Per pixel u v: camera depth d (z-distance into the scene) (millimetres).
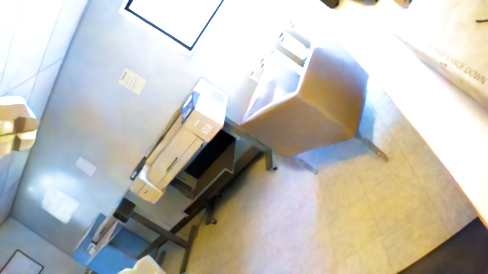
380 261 1137
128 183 3999
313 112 1502
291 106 1572
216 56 3000
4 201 4432
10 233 4965
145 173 3158
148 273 74
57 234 5047
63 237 5033
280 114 1687
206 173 3241
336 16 1069
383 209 1319
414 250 1008
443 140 369
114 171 3975
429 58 380
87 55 3372
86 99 3617
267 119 1808
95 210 4433
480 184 275
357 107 1540
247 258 2200
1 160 3336
